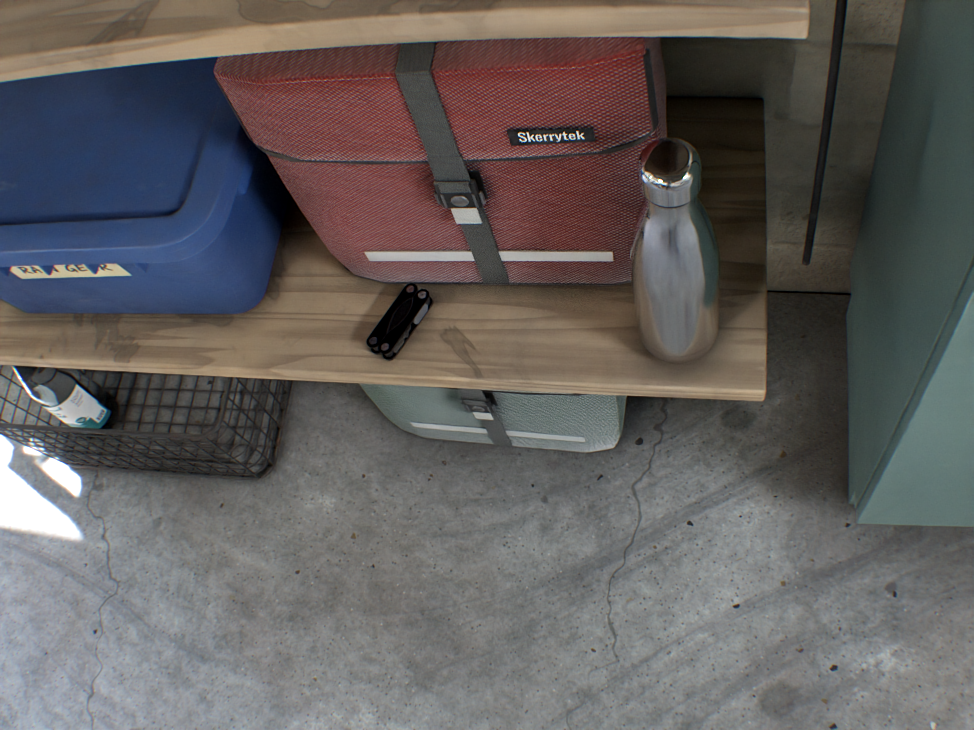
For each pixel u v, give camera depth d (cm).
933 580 114.4
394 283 96.5
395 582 127.3
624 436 130.6
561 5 47.4
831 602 115.9
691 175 65.3
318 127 73.2
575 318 91.9
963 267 64.3
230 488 137.5
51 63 54.9
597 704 115.8
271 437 139.9
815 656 113.4
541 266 90.6
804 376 129.6
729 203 94.4
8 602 135.6
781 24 45.8
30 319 104.3
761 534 121.4
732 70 96.7
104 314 102.4
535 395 115.0
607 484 128.1
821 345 131.1
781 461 125.1
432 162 75.6
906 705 108.4
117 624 131.2
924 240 77.9
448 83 67.1
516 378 90.2
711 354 87.8
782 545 120.3
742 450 126.7
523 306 93.4
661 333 82.0
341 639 125.0
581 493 128.2
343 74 67.4
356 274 97.3
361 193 82.9
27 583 136.5
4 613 134.9
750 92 99.3
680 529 123.7
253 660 125.7
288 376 96.0
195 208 79.9
